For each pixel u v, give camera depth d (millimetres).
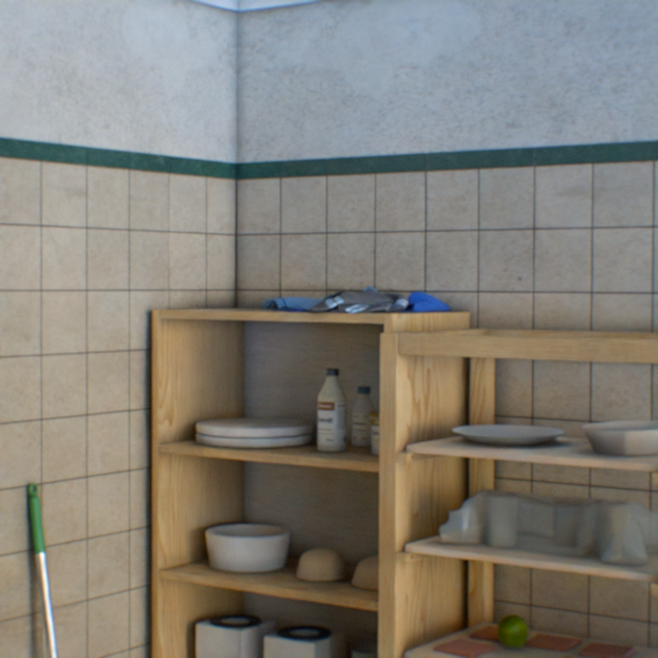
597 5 3463
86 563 3632
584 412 3507
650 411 3413
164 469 3786
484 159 3639
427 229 3740
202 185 3966
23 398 3449
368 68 3829
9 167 3398
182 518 3848
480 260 3655
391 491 3261
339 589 3537
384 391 3266
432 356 3508
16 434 3433
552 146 3534
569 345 3014
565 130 3517
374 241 3833
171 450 3742
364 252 3849
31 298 3463
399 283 3791
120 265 3710
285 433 3690
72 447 3584
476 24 3646
